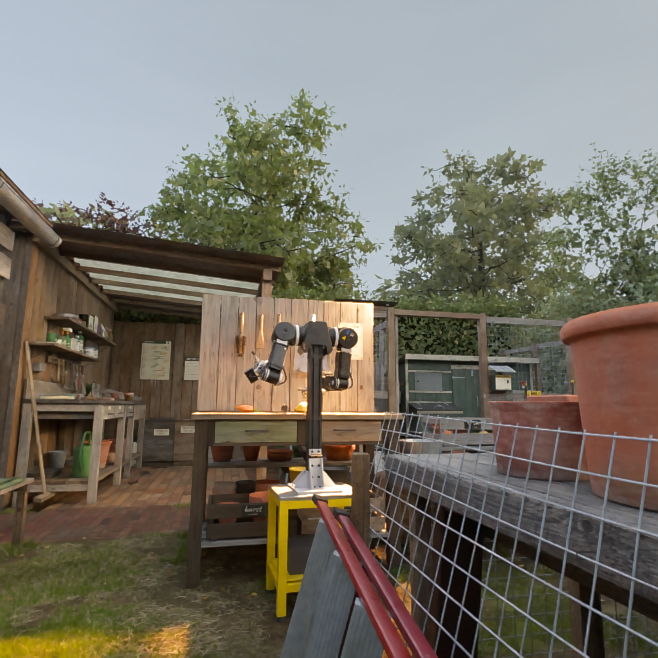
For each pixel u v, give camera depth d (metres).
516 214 21.052
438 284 21.935
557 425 0.858
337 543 1.020
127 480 5.290
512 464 0.899
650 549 0.494
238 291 5.486
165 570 2.393
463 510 0.873
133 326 7.182
